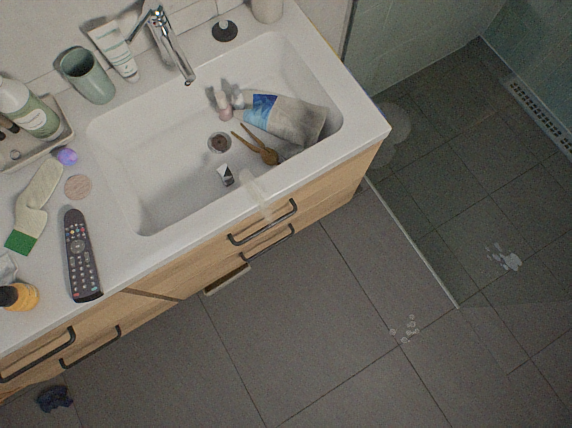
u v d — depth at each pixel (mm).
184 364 1449
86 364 1454
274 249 1574
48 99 797
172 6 791
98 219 735
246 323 1489
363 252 1564
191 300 1518
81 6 688
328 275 1539
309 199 932
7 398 1423
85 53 743
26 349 738
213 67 857
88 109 807
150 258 711
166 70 833
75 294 675
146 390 1424
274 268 1551
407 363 1438
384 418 1385
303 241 1582
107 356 1462
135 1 737
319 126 873
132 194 837
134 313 968
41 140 774
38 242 724
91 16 714
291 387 1419
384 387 1415
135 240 722
